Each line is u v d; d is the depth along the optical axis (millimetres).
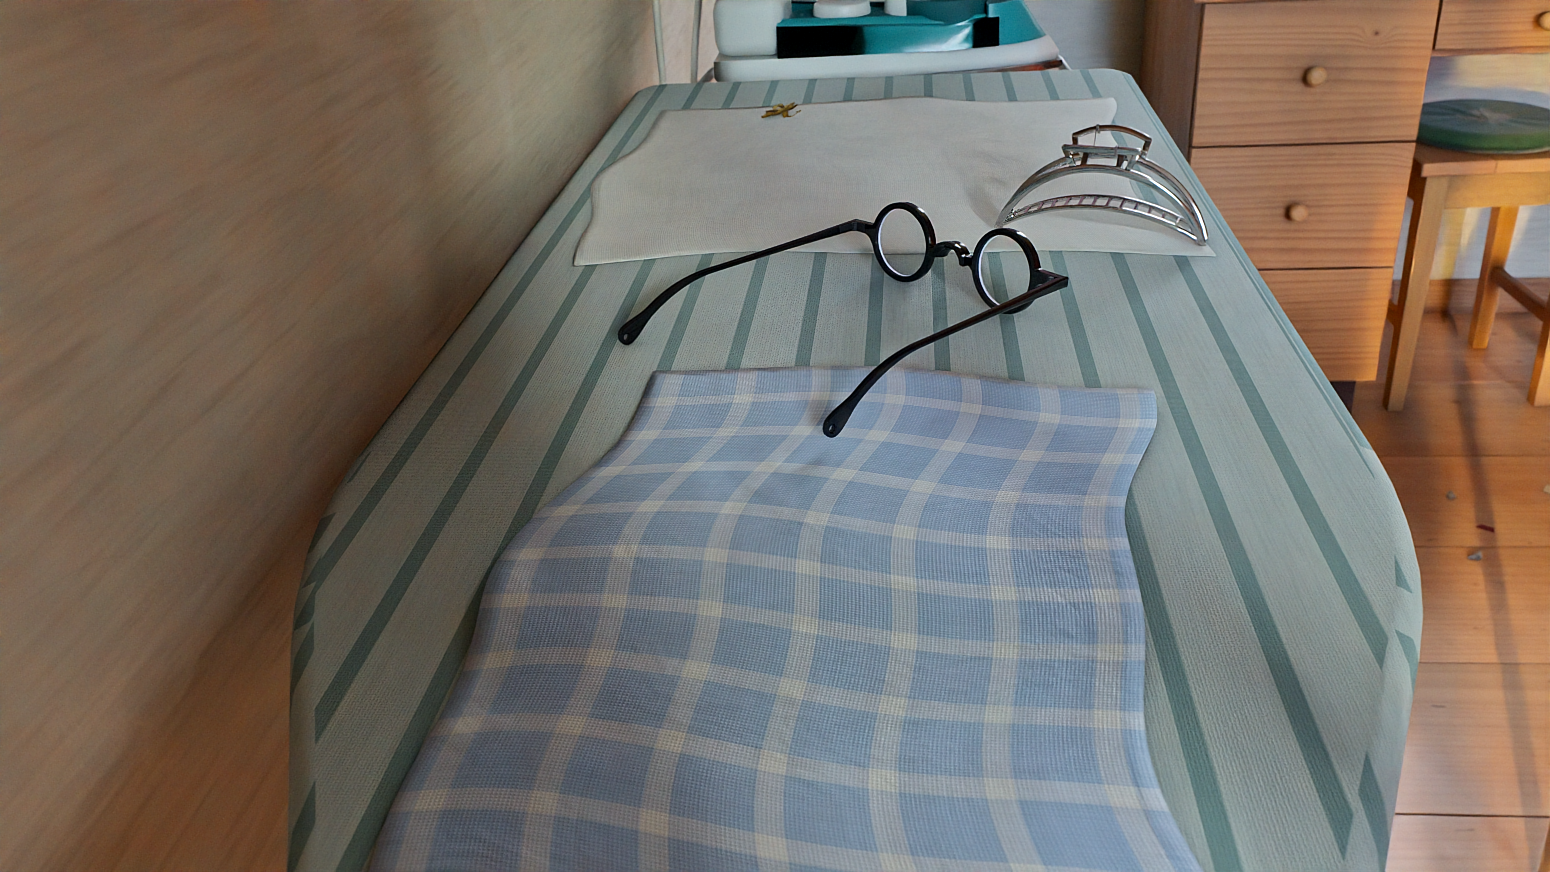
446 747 360
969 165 820
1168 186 764
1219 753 344
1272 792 331
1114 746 346
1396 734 351
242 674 472
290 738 381
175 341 431
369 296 585
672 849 323
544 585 427
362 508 482
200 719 445
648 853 322
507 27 787
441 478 499
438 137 672
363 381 578
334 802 346
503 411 548
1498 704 1643
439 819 336
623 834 328
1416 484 2116
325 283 541
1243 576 414
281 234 504
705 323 620
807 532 450
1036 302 621
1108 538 434
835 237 714
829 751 352
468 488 491
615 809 336
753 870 315
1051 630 393
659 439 515
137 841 408
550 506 473
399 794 345
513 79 798
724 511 465
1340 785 332
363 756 362
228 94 466
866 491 472
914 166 824
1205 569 419
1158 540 435
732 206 773
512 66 797
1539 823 1466
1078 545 432
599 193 808
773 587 422
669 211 770
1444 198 2155
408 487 495
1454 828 1466
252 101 483
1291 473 469
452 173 692
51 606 368
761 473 488
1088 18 2503
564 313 640
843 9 1084
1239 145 2084
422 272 648
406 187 629
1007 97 968
